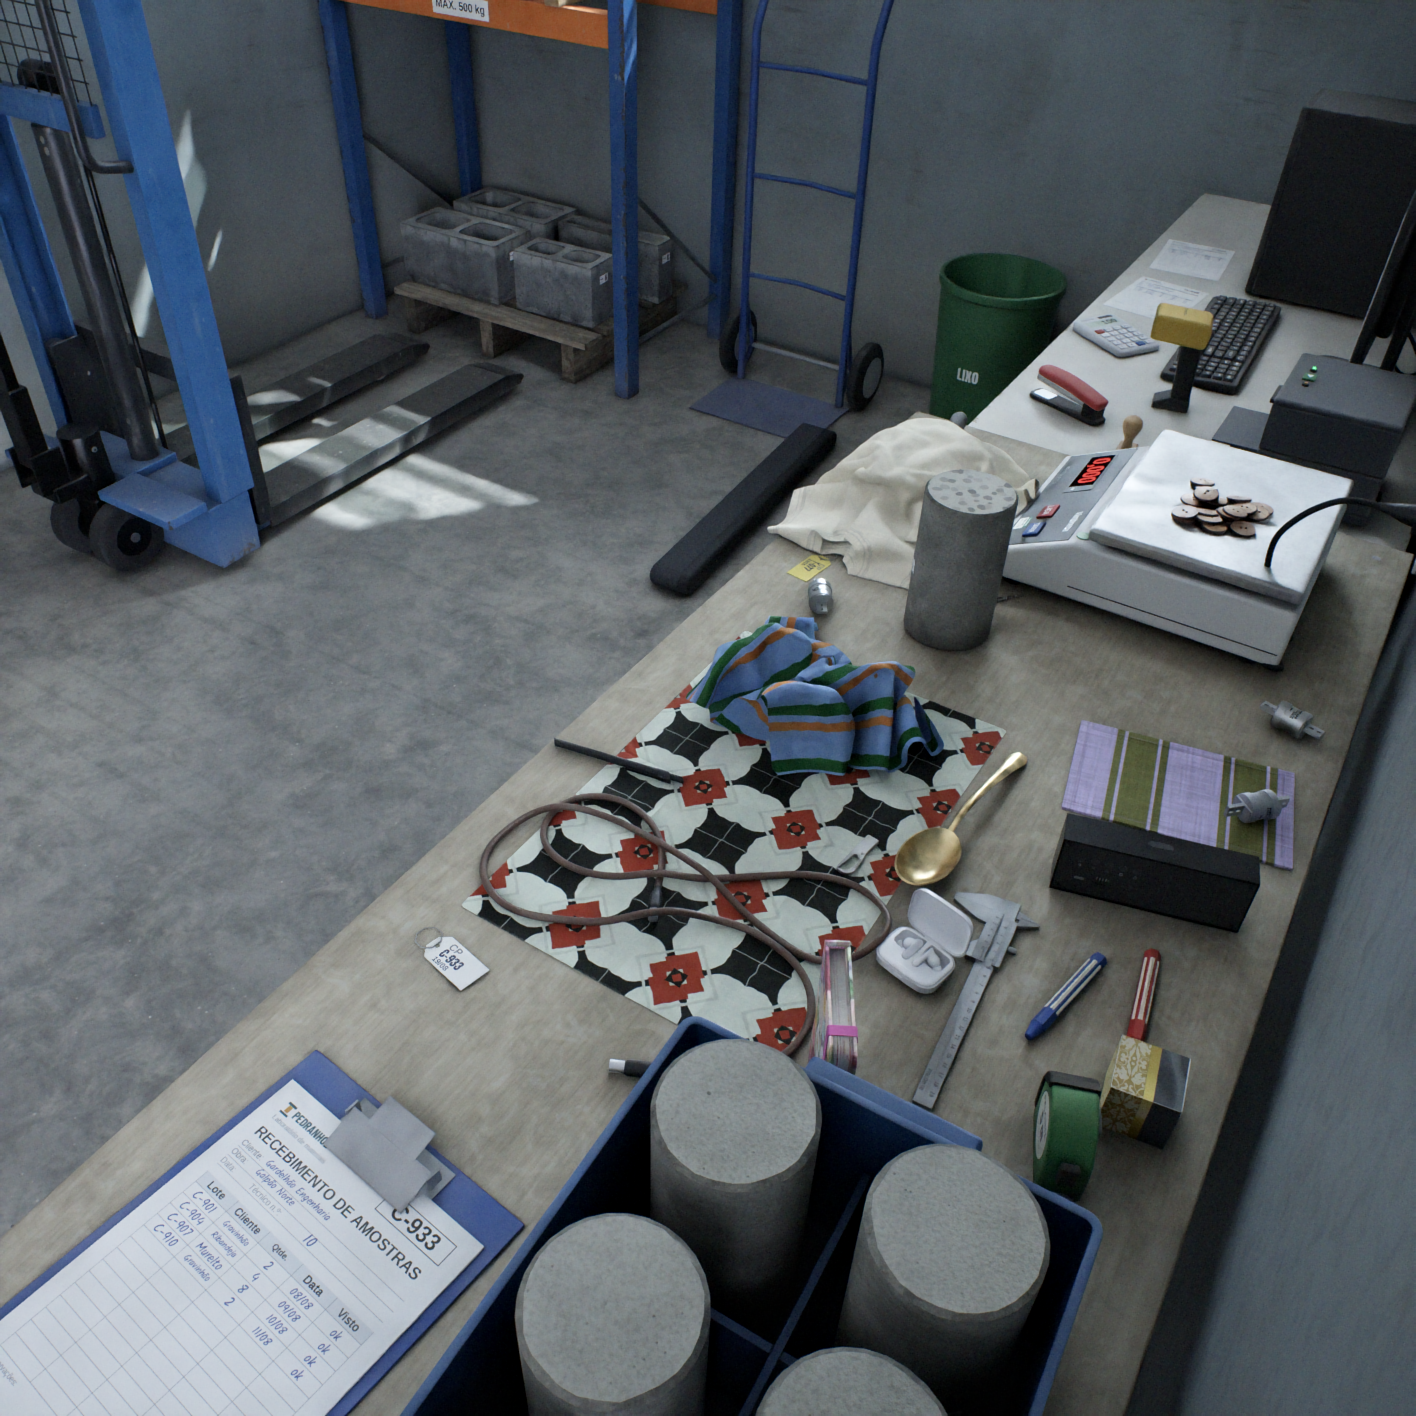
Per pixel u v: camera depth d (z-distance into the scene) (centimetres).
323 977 103.4
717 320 412.3
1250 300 251.7
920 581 137.2
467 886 111.5
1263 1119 99.8
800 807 120.2
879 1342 68.2
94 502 292.9
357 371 371.2
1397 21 279.6
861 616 145.1
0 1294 82.8
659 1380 60.1
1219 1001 103.7
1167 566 138.8
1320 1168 67.7
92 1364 79.0
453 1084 95.9
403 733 259.6
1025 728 130.2
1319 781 125.0
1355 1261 51.7
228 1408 77.2
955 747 127.5
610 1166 76.2
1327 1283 55.0
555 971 104.4
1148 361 233.1
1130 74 314.2
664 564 300.5
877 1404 59.5
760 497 326.0
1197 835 118.2
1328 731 131.1
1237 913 108.0
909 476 158.4
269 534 317.4
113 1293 82.5
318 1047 98.1
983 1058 98.9
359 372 371.6
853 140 362.4
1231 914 108.3
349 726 260.8
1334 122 234.7
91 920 219.2
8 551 308.4
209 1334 80.6
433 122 427.0
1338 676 138.5
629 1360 60.8
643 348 410.3
